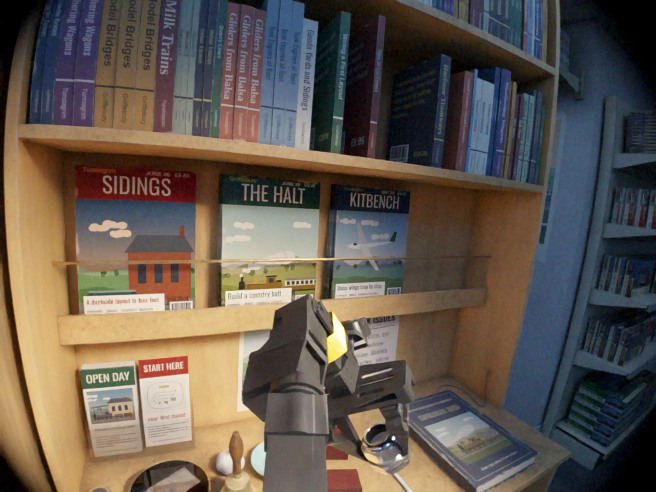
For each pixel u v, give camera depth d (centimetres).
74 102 39.2
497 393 91.0
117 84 41.1
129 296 59.8
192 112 46.9
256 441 73.1
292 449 21.2
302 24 49.6
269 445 21.3
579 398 167.7
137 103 42.7
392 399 33.9
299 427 22.2
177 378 68.0
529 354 183.7
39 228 45.0
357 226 78.9
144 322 58.3
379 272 83.4
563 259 166.5
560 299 167.8
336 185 75.8
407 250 91.3
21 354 40.4
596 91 146.4
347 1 55.0
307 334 29.1
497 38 64.3
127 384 61.9
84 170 54.0
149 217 59.6
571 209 162.2
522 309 84.9
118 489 55.0
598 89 147.1
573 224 161.4
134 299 60.3
